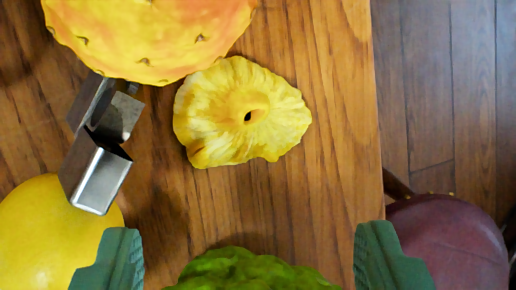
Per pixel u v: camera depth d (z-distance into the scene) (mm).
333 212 375
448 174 1852
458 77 1774
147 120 312
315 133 356
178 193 330
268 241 361
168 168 324
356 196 380
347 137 366
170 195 328
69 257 240
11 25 275
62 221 246
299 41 337
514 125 1914
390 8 1620
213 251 321
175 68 215
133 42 200
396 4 1624
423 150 1788
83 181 229
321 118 355
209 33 204
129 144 312
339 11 342
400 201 868
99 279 170
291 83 341
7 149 288
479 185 1917
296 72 341
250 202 349
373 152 376
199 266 302
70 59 289
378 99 1677
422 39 1687
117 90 243
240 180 343
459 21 1724
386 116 1702
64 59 288
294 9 331
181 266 341
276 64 334
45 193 256
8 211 253
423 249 841
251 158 338
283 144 335
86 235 247
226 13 204
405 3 1635
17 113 286
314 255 378
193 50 208
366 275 178
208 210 340
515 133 1925
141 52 203
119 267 177
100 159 229
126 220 321
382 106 1688
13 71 281
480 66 1797
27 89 285
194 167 330
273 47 331
